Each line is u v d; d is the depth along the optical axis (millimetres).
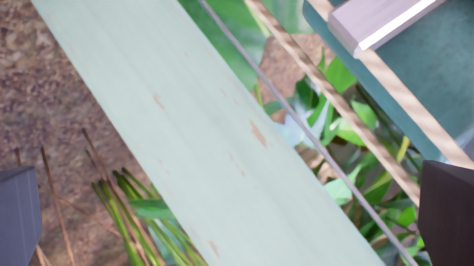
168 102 476
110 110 480
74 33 505
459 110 252
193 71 483
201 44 490
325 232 432
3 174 89
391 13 252
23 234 92
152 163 461
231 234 438
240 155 456
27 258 93
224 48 1821
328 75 2575
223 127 465
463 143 255
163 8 504
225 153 458
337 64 2517
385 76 245
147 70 487
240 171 452
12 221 89
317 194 441
